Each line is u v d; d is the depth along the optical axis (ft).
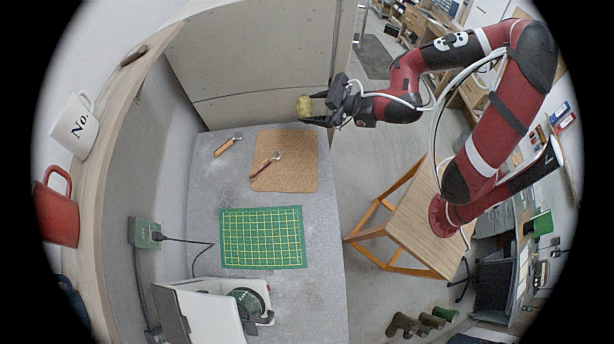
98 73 0.618
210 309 0.874
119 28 0.657
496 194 1.122
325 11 1.315
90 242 0.299
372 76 7.314
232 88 2.090
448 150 5.950
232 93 2.165
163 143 1.853
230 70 1.837
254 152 2.475
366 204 5.210
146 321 0.728
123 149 1.132
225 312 0.878
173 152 2.083
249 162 2.433
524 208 2.426
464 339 1.885
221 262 1.902
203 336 0.754
